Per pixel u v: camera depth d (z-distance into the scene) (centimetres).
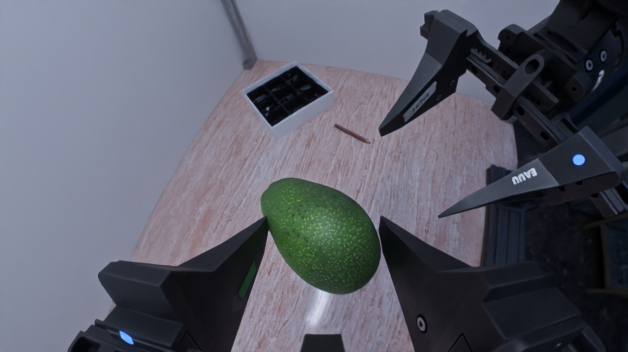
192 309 5.6
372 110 56.4
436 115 53.1
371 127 54.0
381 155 50.1
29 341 21.6
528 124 9.3
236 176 53.0
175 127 52.9
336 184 48.5
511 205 36.2
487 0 31.3
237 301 8.4
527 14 29.2
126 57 34.2
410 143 50.5
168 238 47.9
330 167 50.5
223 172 54.1
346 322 35.8
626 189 5.6
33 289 23.6
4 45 14.9
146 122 44.0
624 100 66.1
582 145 5.6
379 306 36.2
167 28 40.3
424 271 7.1
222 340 7.0
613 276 67.0
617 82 70.3
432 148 49.1
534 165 7.5
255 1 51.8
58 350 27.0
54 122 25.0
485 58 11.0
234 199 50.2
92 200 34.9
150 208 50.9
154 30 37.6
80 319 32.8
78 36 24.2
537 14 28.0
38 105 21.8
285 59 69.9
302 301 38.6
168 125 50.5
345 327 35.4
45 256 26.0
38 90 21.2
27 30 16.9
